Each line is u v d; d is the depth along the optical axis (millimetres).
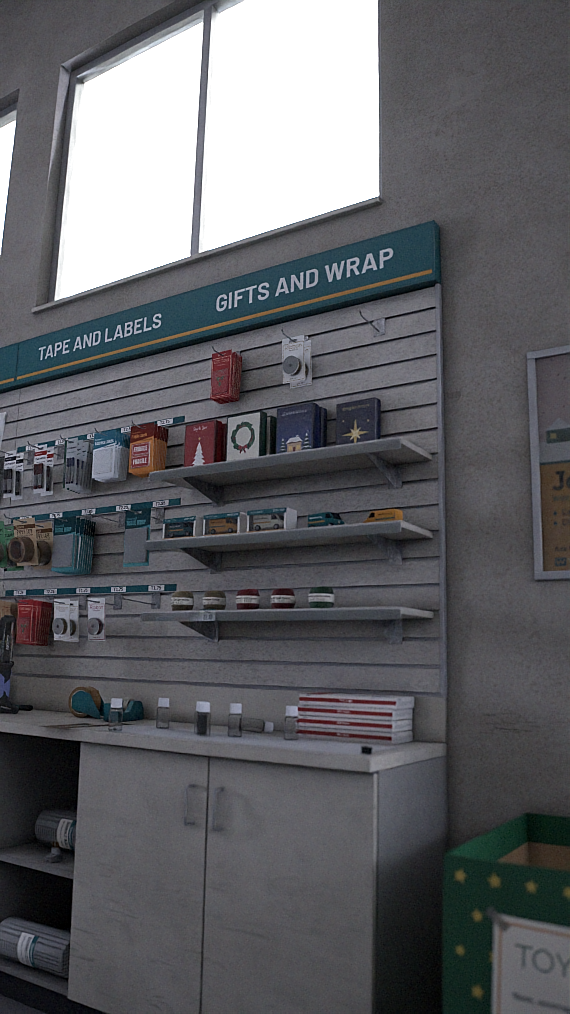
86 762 2316
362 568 2408
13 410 3464
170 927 2060
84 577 3053
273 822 1946
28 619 3008
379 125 2749
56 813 2616
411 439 2390
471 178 2444
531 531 2166
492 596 2196
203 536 2478
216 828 2007
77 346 3251
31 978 2324
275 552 2590
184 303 2957
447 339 2400
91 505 3095
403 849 1918
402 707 2165
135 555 2758
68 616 2921
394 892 1861
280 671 2505
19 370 3437
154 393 3008
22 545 2998
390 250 2503
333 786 1875
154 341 3010
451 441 2339
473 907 1521
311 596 2298
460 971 1512
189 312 2935
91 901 2221
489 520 2236
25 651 3167
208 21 3330
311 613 2222
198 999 1978
